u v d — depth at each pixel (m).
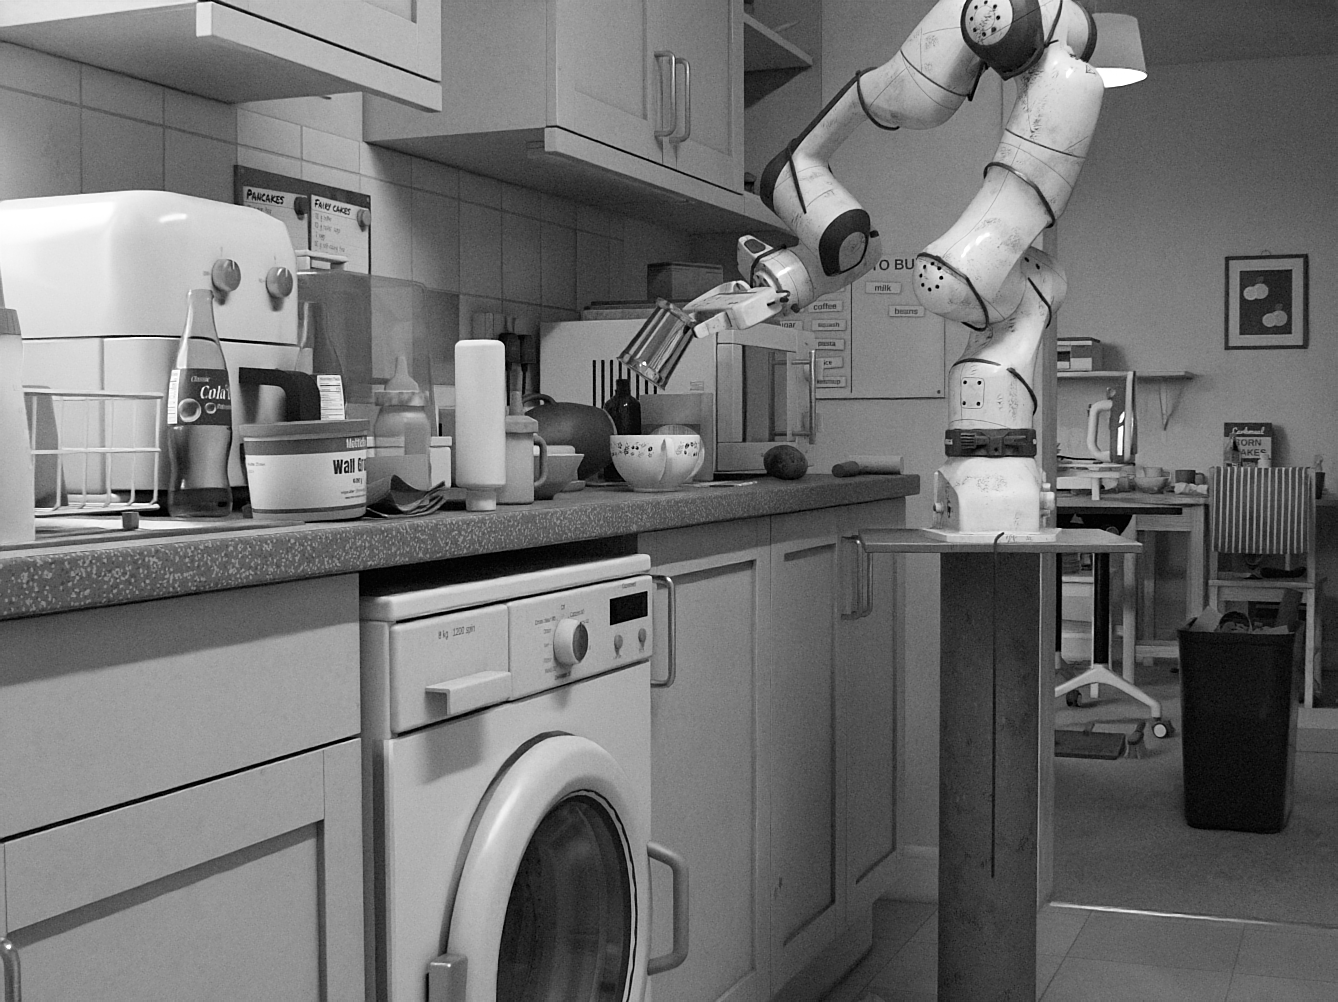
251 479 1.553
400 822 1.555
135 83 2.112
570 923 1.992
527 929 2.090
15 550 1.174
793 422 3.226
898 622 3.268
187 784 1.325
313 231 2.460
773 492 2.497
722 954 2.425
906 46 2.328
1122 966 3.246
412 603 1.567
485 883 1.641
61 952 1.192
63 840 1.182
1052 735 3.741
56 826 1.180
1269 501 6.275
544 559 2.000
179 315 1.653
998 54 2.183
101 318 1.643
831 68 3.723
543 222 3.162
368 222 2.575
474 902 1.631
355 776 1.526
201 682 1.323
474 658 1.672
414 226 2.738
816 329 3.745
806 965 2.977
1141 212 7.509
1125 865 4.011
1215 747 4.330
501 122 2.517
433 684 1.600
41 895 1.162
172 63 2.041
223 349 1.703
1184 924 3.521
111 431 1.426
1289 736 4.318
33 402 1.342
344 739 1.524
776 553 2.596
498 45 2.514
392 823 1.545
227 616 1.352
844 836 2.952
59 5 1.815
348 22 1.978
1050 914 3.606
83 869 1.201
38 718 1.159
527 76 2.499
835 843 2.906
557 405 2.470
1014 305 2.285
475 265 2.925
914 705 3.710
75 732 1.193
